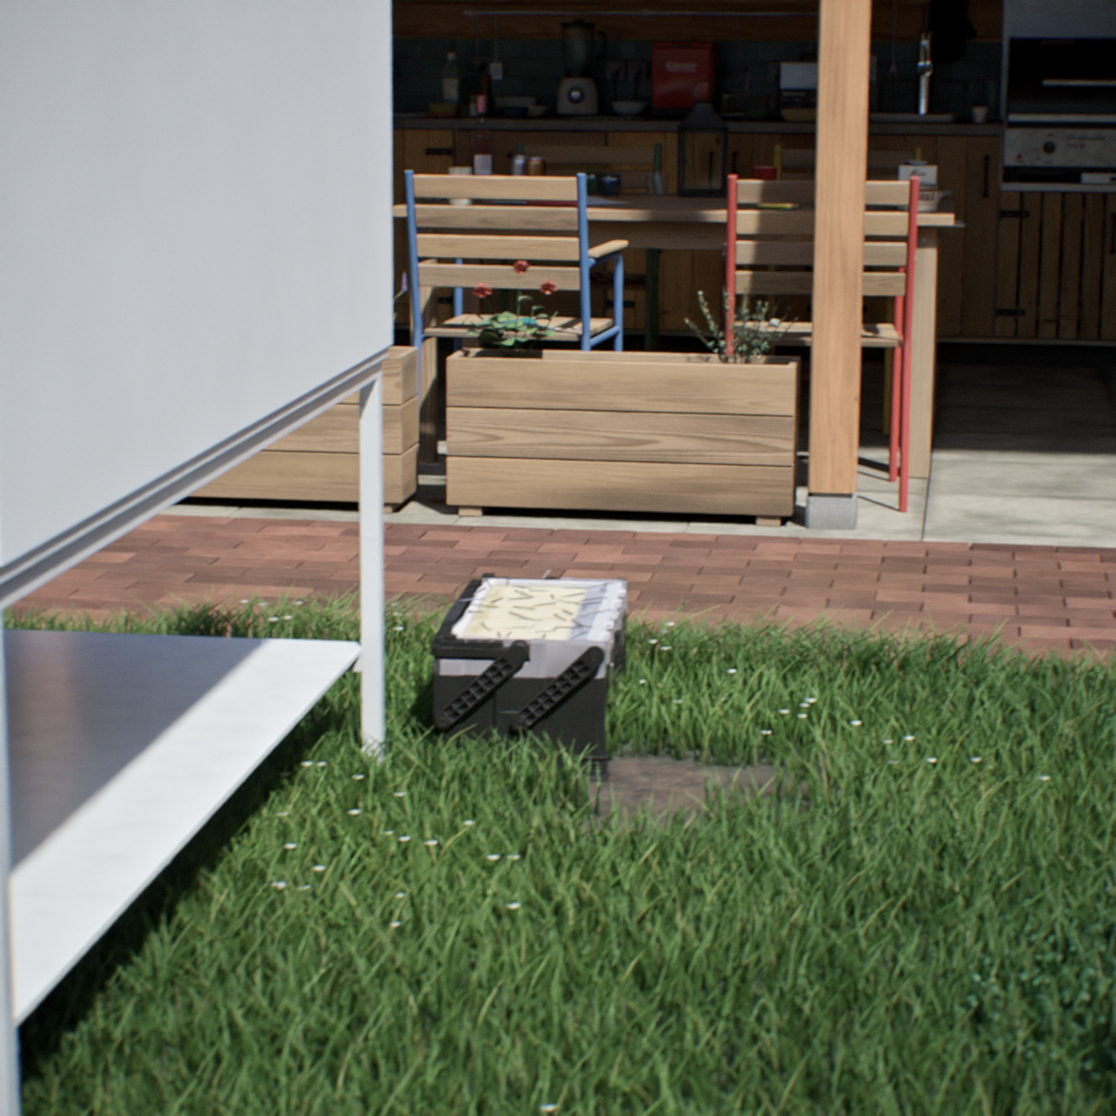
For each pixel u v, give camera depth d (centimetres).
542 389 681.3
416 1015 318.5
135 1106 303.2
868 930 355.2
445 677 445.2
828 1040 331.3
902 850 396.5
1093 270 1000.7
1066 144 993.8
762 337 688.4
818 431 672.3
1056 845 390.2
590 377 678.8
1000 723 458.5
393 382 687.1
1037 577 618.5
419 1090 303.6
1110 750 459.3
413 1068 299.1
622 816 425.9
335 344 394.5
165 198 303.4
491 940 350.4
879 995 327.2
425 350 770.7
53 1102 294.7
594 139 1020.4
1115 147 991.3
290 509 700.4
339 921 349.9
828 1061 324.5
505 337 714.8
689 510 681.4
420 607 581.5
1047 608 584.4
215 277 326.0
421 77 1091.3
